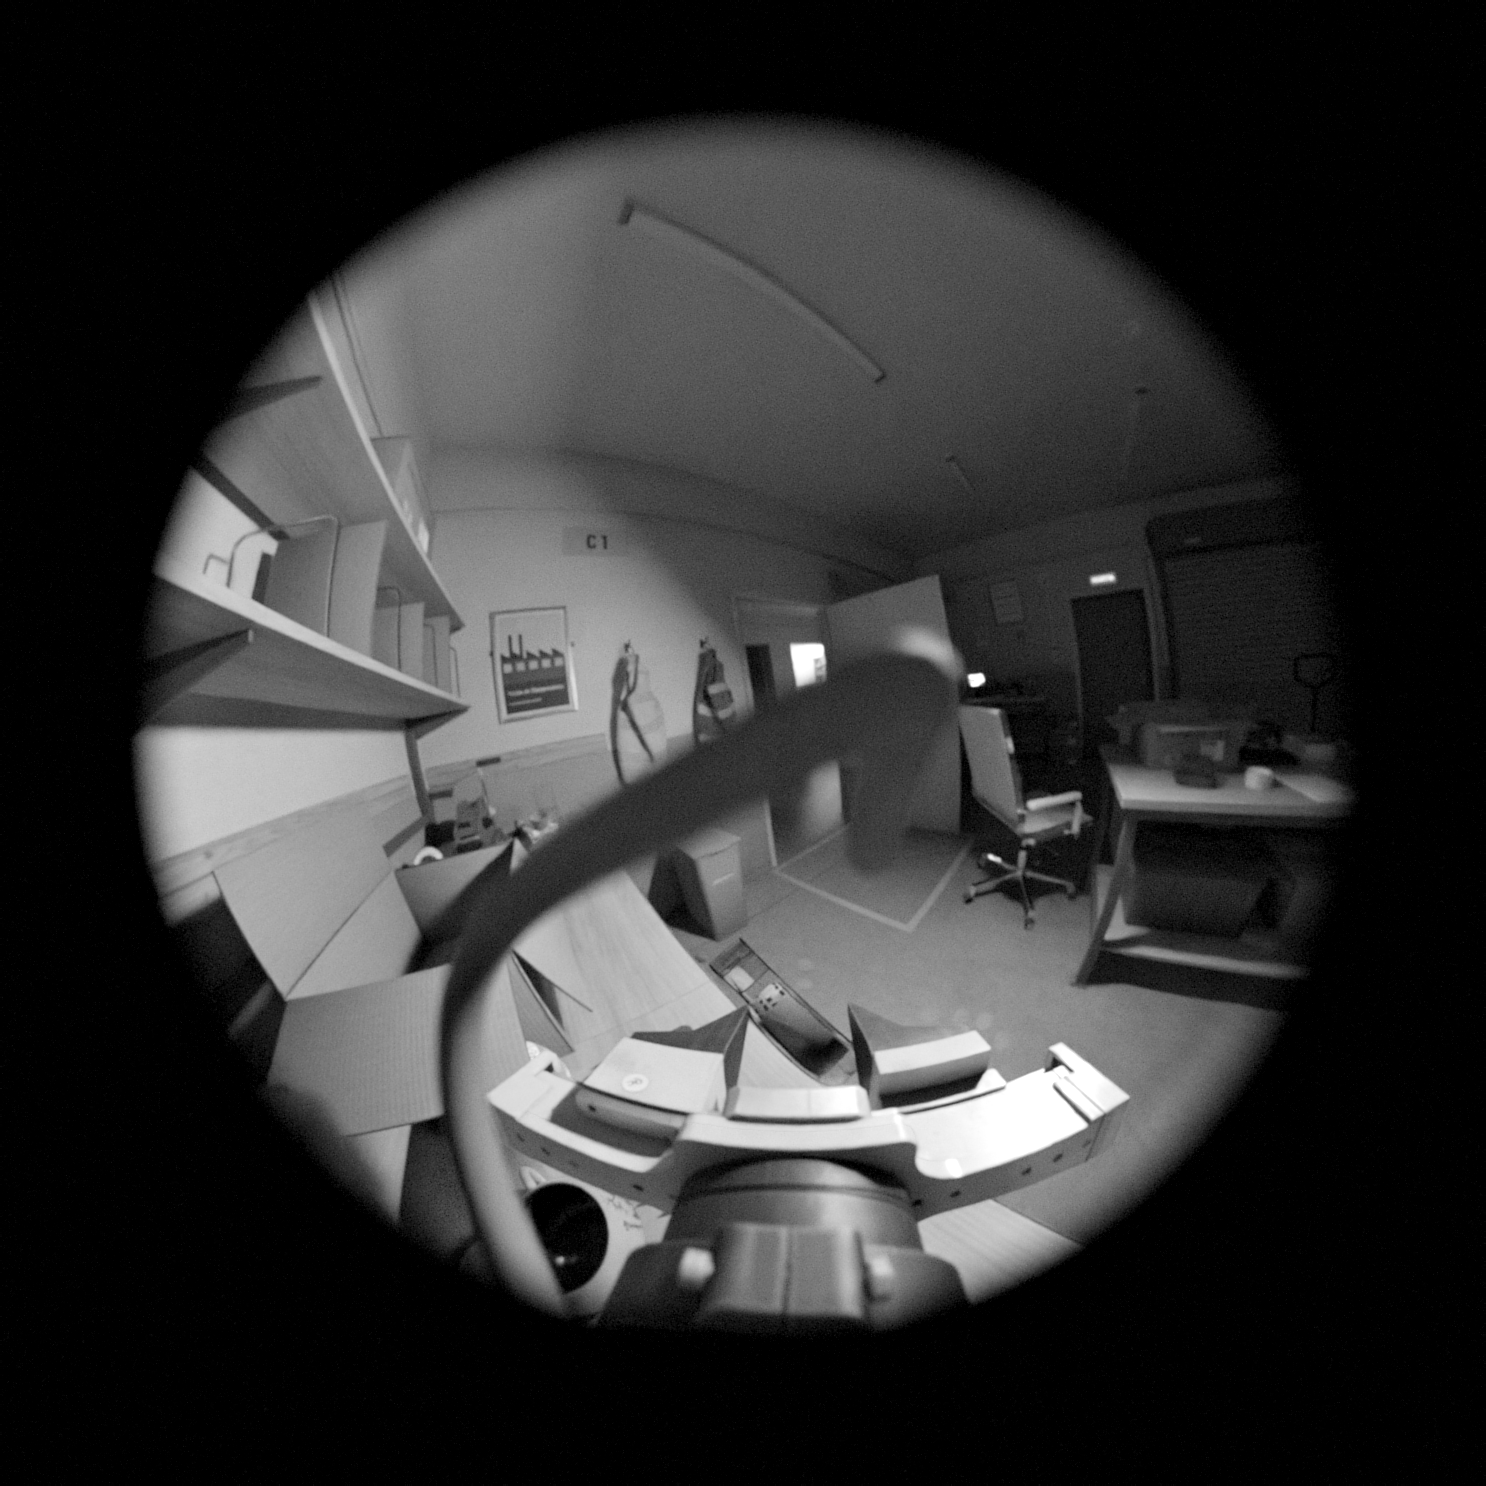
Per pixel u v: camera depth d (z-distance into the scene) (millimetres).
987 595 3374
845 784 2991
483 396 747
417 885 390
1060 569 2493
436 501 963
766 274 502
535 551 1350
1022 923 1078
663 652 1832
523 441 1153
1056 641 2762
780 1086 210
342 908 191
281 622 112
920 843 2187
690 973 406
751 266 464
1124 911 639
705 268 467
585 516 1500
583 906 605
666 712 1843
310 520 156
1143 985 426
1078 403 785
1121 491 1423
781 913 1732
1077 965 700
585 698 1559
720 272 492
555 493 1374
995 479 1895
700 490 1966
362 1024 87
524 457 1222
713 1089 58
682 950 462
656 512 1772
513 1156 94
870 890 1780
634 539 1695
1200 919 337
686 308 648
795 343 885
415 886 387
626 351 813
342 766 456
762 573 2302
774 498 2409
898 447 1699
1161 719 566
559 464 1359
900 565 3831
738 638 2145
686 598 1920
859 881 1907
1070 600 2496
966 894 1401
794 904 1802
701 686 1889
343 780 451
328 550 242
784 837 2816
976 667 3734
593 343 717
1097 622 2401
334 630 270
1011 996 742
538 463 1280
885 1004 943
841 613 2642
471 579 1156
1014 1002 711
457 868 453
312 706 321
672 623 1865
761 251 406
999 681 3381
